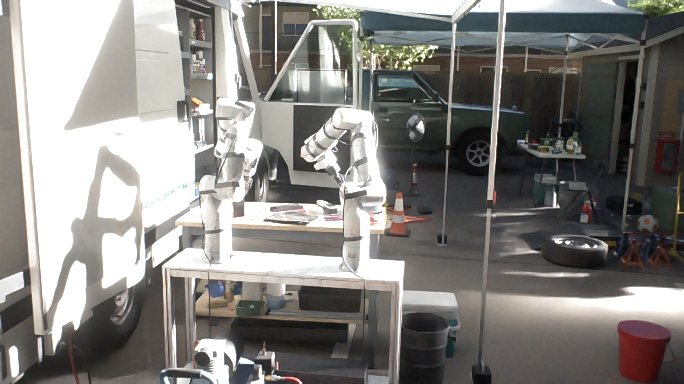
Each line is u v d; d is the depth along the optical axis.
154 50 3.997
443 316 3.747
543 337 4.130
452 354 3.800
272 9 13.677
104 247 3.007
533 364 3.735
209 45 5.617
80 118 2.784
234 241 6.354
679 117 9.881
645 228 6.917
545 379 3.551
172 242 4.598
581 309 4.648
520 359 3.799
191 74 5.150
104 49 2.921
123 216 3.147
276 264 3.039
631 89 13.398
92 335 3.536
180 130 4.454
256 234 3.557
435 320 3.427
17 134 2.646
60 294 2.716
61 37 2.630
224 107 3.022
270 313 3.683
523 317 4.470
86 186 2.843
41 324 2.633
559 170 11.797
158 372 3.547
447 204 8.421
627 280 5.347
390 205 8.137
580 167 12.260
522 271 5.542
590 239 5.991
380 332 4.160
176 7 4.828
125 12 3.066
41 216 2.569
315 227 3.476
